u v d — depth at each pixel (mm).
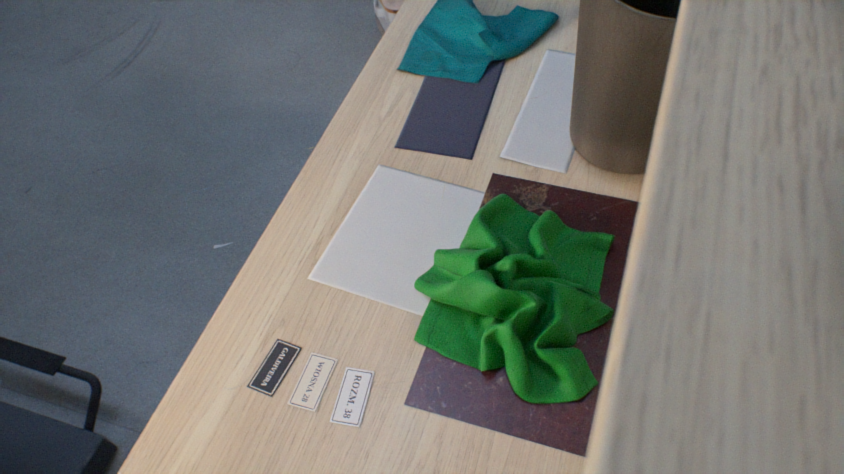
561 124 1033
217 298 1834
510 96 1079
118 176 2134
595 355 797
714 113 159
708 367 121
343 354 818
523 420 754
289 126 2228
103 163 2173
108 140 2237
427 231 923
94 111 2330
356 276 885
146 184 2106
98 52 2532
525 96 1077
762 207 142
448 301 827
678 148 153
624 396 118
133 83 2410
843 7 180
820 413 114
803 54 170
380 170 997
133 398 1669
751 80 165
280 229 941
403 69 1127
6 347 1592
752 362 121
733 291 130
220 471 740
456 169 990
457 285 812
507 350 770
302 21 2577
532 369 788
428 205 951
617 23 743
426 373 795
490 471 723
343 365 809
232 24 2591
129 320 1807
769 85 164
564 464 723
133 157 2182
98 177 2137
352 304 860
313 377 800
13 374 1729
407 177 985
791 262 133
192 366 819
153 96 2360
